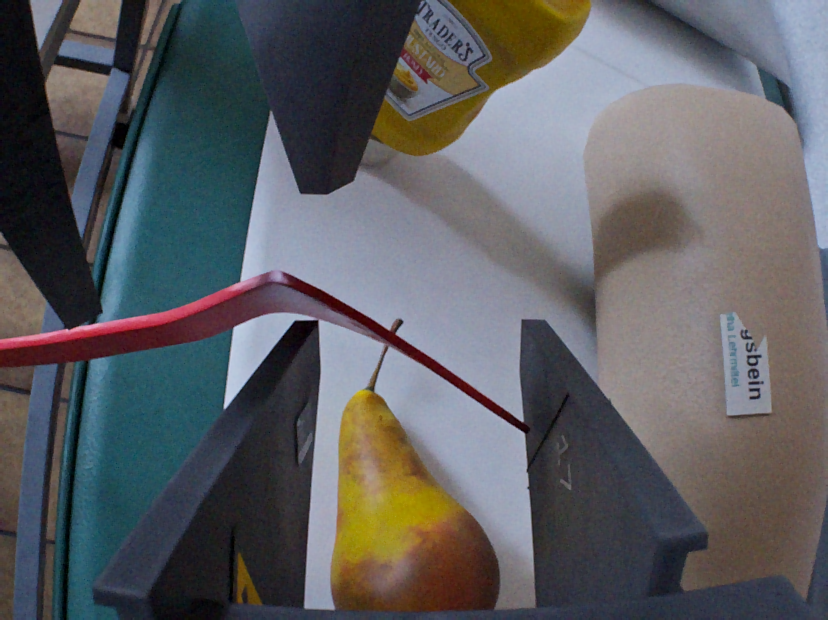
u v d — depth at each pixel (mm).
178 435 248
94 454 231
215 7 306
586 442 67
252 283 113
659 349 278
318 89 100
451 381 88
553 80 412
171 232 268
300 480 94
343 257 304
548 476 88
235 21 309
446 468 301
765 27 508
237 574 58
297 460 93
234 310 120
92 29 928
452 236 337
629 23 485
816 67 601
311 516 265
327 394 283
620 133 317
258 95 305
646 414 276
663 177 291
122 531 227
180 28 297
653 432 271
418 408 302
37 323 793
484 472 310
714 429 251
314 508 266
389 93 270
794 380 248
